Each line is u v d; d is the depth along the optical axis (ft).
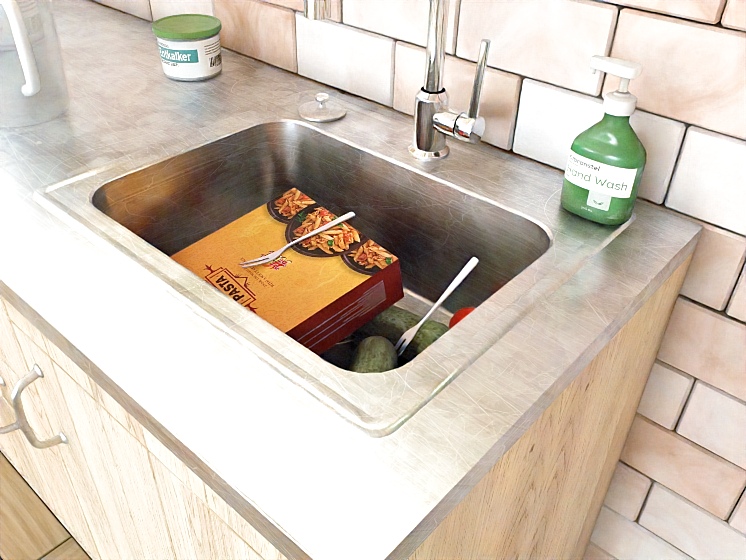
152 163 2.735
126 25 4.214
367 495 1.491
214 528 2.170
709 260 2.487
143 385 1.746
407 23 2.938
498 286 2.659
